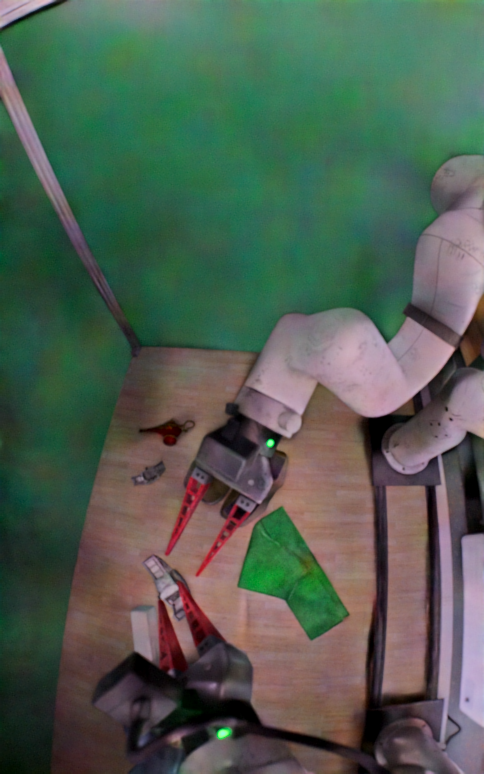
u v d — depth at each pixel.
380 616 0.448
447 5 0.143
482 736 0.623
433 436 0.452
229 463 0.226
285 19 0.197
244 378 0.763
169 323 0.727
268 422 0.287
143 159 0.366
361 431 0.675
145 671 0.125
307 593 0.493
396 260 0.484
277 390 0.292
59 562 0.478
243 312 0.666
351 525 0.566
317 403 0.718
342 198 0.399
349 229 0.446
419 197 0.370
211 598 0.503
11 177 0.311
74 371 0.550
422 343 0.283
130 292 0.635
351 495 0.600
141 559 0.544
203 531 0.575
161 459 0.660
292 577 0.504
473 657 0.792
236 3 0.184
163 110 0.302
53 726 0.328
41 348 0.447
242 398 0.306
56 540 0.478
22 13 0.153
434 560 0.492
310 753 0.319
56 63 0.228
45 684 0.353
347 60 0.228
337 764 0.299
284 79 0.260
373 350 0.228
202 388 0.753
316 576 0.513
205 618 0.234
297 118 0.303
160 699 0.115
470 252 0.195
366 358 0.227
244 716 0.128
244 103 0.292
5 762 0.189
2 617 0.308
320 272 0.538
